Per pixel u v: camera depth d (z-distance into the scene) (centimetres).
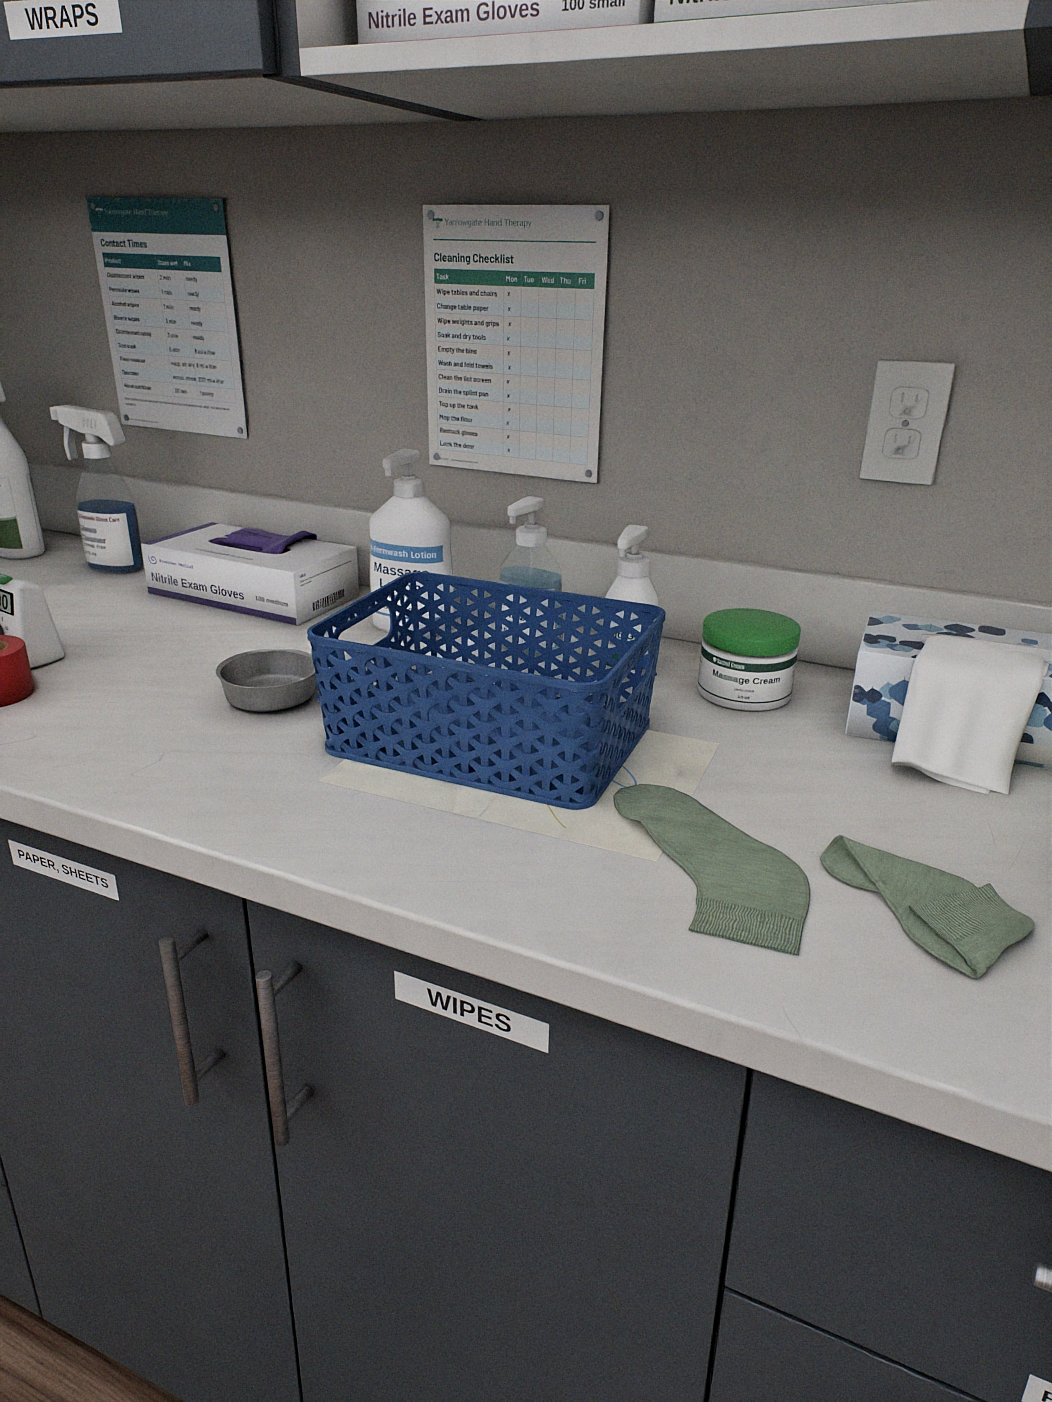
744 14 69.2
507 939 65.5
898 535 102.7
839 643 107.4
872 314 96.3
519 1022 69.9
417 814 79.6
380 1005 75.7
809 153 93.7
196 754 88.4
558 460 115.0
